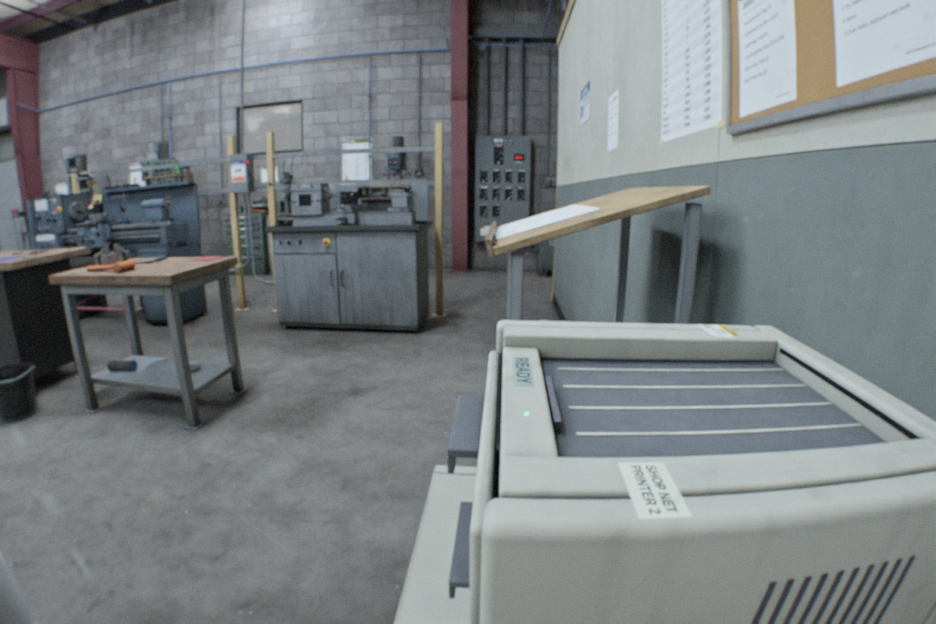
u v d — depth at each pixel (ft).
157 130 21.628
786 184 2.398
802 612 0.672
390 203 12.844
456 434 1.192
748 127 2.718
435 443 6.720
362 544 4.563
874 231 1.676
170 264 6.981
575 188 10.934
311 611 3.618
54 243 11.812
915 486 0.638
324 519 4.922
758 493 0.700
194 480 5.386
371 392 8.443
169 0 19.510
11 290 6.605
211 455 6.016
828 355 2.014
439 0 19.281
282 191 22.088
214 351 10.339
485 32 19.120
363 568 4.217
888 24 1.372
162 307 12.012
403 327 11.937
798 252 2.303
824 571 0.644
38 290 7.273
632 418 1.176
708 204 3.549
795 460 0.781
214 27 20.062
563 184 13.241
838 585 0.653
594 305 8.471
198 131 21.524
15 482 4.609
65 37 20.366
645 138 5.247
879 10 1.404
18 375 6.617
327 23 19.829
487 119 20.293
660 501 0.699
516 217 21.013
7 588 2.164
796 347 1.454
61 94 21.302
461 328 12.598
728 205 3.187
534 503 0.712
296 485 5.524
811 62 1.971
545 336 1.605
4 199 23.056
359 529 4.798
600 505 0.701
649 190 3.990
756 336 1.588
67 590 3.240
